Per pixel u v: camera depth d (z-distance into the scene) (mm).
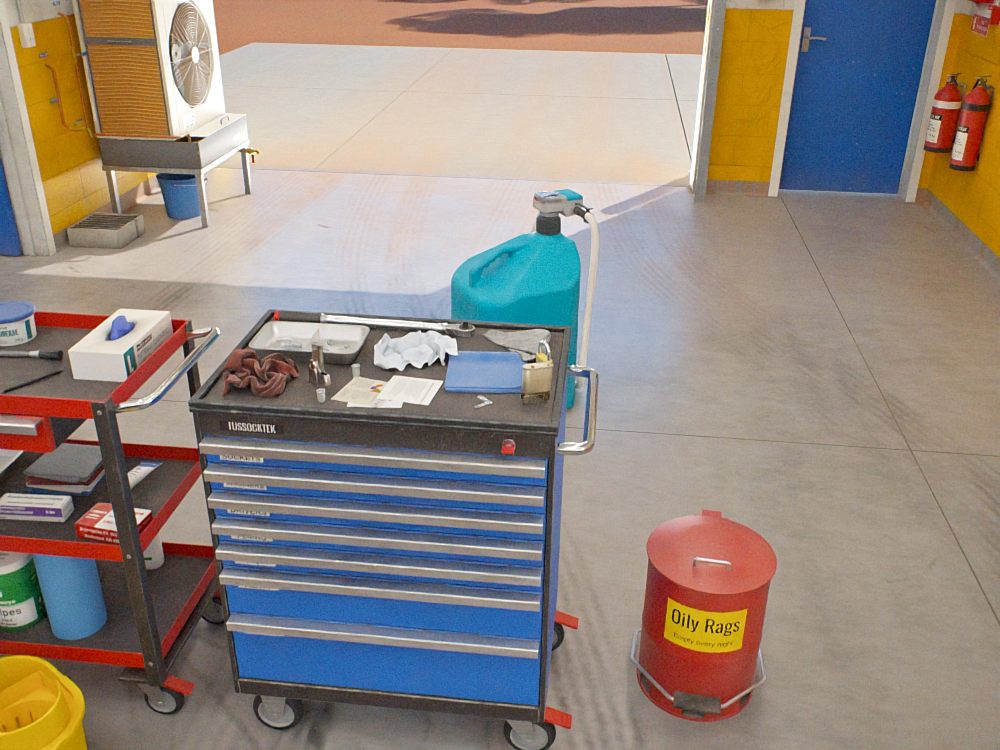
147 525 2202
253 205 6255
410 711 2388
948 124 5881
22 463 2465
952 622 2702
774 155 6441
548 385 1896
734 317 4659
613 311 4711
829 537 3057
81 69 5547
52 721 1962
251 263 5273
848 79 6327
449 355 2060
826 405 3856
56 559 2221
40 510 2226
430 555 1981
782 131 6366
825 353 4299
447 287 4978
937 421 3747
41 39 5145
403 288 4959
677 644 2291
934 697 2447
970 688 2476
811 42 6253
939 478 3376
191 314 4626
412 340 2110
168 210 5974
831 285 5059
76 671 2499
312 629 2076
